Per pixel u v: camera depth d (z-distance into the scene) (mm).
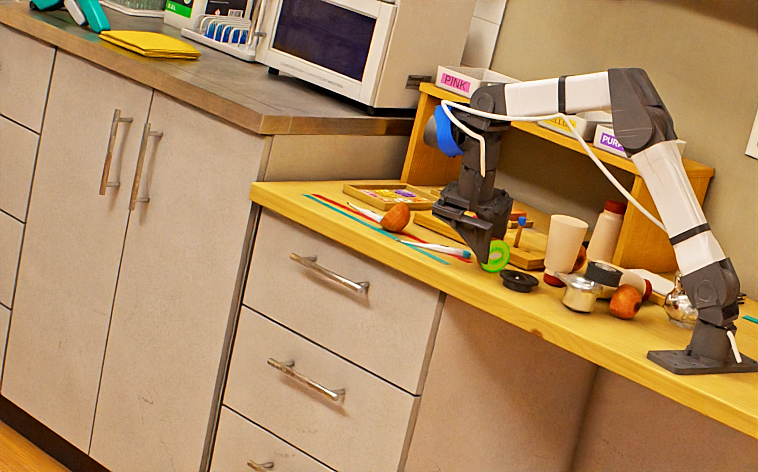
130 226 2942
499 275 2578
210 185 2811
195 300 2858
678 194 2358
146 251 2922
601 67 3033
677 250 2370
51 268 3088
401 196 2902
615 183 2413
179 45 3015
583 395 3058
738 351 2495
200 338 2860
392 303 2614
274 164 2767
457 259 2602
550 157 3115
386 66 2927
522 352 2824
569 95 2397
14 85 3113
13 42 3105
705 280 2348
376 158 2991
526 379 2868
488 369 2754
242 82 2932
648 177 2369
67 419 3102
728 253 2924
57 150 3048
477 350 2705
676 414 2984
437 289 2559
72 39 2966
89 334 3038
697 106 2930
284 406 2771
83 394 3065
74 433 3093
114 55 2899
